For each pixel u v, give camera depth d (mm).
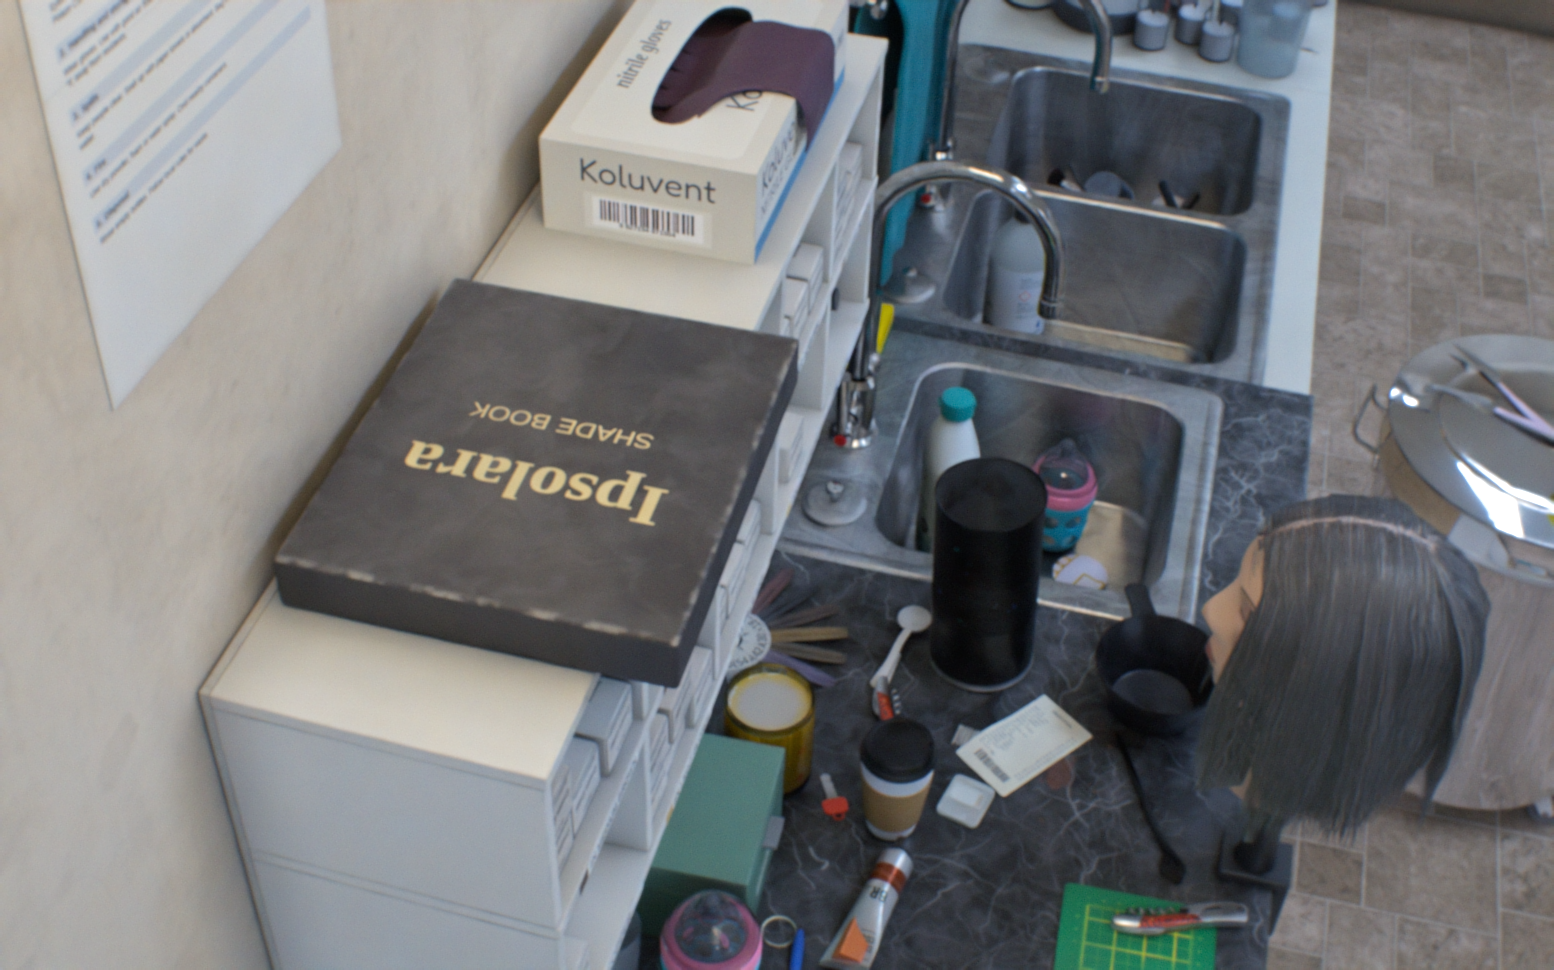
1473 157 4241
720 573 925
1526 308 3800
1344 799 1417
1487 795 2662
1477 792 2659
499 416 972
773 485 1264
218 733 882
